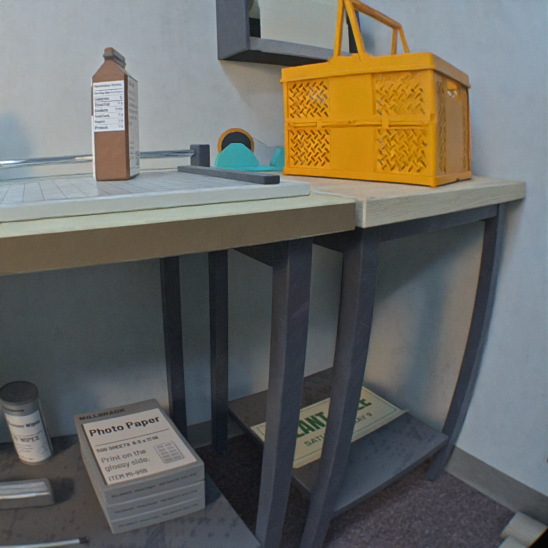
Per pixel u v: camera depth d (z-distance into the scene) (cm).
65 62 94.3
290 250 52.8
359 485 76.7
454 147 70.2
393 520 79.2
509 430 75.7
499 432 78.7
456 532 67.0
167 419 88.4
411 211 56.2
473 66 86.2
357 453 88.8
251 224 45.2
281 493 60.4
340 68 75.3
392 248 121.5
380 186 65.8
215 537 65.8
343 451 65.0
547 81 66.4
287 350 55.0
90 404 107.7
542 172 71.5
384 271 125.1
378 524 79.1
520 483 67.0
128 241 40.0
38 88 92.6
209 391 122.8
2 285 94.8
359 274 59.0
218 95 111.4
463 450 89.2
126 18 98.5
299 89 85.1
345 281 62.0
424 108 63.3
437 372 103.2
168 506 70.6
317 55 103.7
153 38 102.1
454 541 64.1
